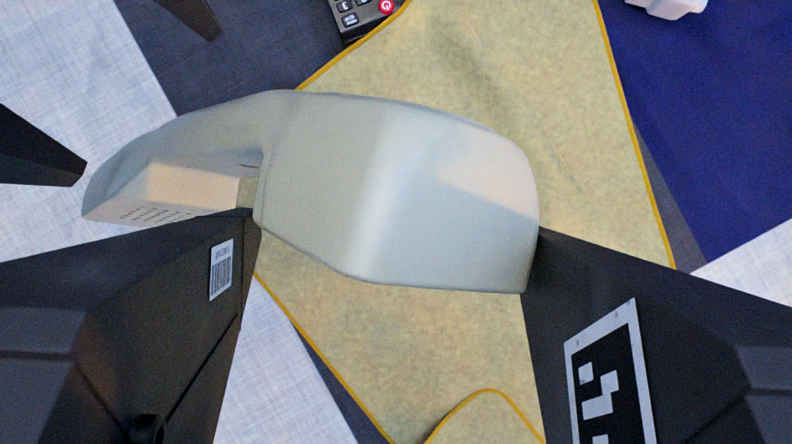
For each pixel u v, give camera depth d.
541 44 0.411
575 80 0.412
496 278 0.124
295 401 0.416
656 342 0.078
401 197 0.101
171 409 0.087
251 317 0.413
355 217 0.102
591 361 0.098
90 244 0.090
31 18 0.403
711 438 0.065
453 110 0.410
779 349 0.062
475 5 0.408
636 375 0.082
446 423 0.413
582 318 0.104
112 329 0.065
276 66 0.408
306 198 0.114
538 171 0.407
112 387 0.066
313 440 0.417
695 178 0.417
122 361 0.068
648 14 0.413
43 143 0.161
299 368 0.415
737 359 0.061
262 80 0.408
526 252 0.129
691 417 0.069
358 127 0.111
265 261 0.411
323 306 0.413
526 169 0.125
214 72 0.407
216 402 0.115
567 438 0.108
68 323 0.058
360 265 0.101
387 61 0.407
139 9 0.405
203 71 0.407
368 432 0.418
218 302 0.112
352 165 0.107
